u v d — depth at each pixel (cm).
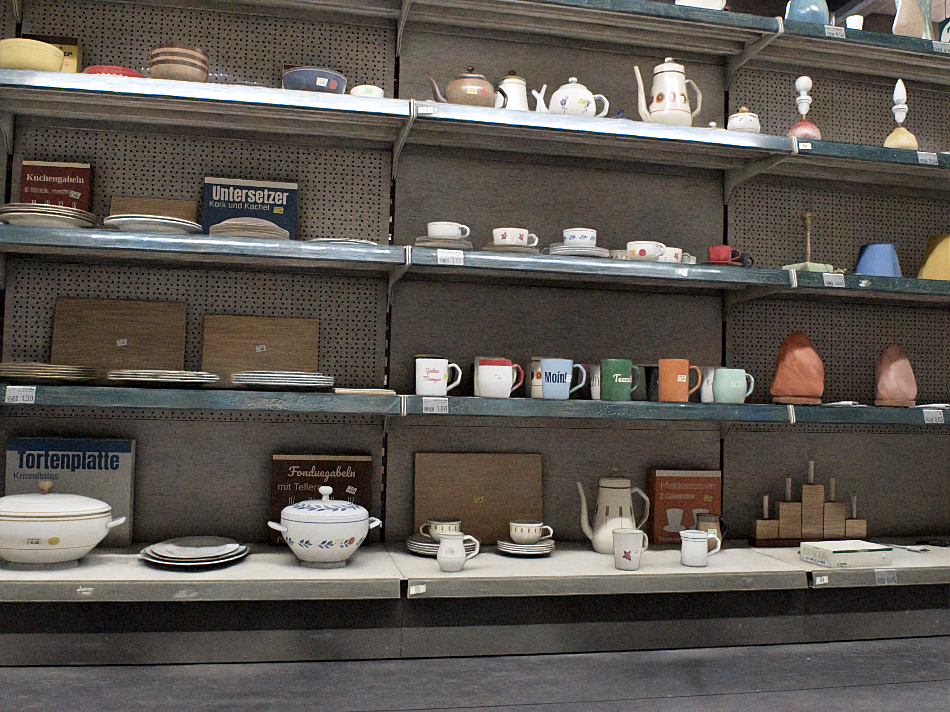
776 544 250.5
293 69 211.1
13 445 217.9
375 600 198.2
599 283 257.8
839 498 271.7
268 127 228.0
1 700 163.5
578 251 220.7
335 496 235.2
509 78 242.4
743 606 215.8
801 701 176.6
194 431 234.6
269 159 248.6
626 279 244.7
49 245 193.2
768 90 271.4
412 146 248.2
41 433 227.0
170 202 234.1
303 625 194.9
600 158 258.7
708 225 265.8
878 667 199.9
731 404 225.5
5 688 170.0
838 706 173.8
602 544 234.2
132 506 227.6
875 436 274.9
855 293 258.9
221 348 233.6
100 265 231.2
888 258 252.4
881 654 210.3
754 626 216.2
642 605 210.6
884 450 275.4
